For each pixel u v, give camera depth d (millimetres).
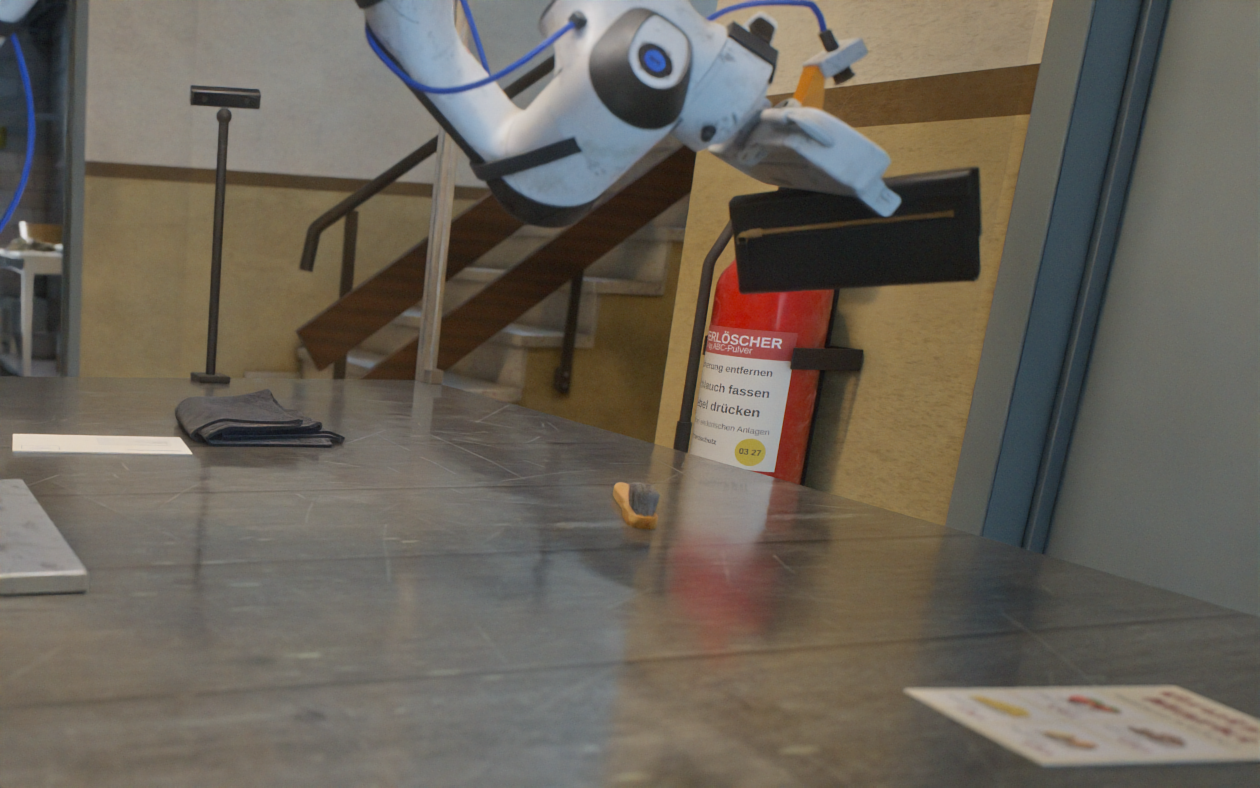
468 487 1276
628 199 3608
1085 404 1404
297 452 1436
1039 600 940
